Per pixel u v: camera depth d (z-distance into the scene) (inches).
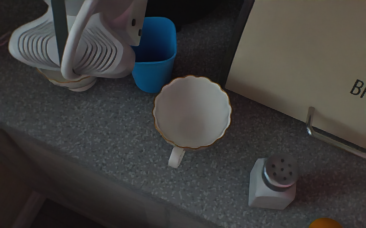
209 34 27.30
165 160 24.28
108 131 24.79
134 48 24.58
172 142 21.68
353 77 21.88
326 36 21.62
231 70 24.15
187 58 26.64
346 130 23.90
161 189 23.68
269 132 25.07
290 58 22.44
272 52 22.60
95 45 13.10
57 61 13.19
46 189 46.49
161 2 24.31
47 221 58.02
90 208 44.28
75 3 12.49
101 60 12.99
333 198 23.78
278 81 23.39
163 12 25.11
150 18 22.97
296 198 23.73
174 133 23.98
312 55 22.07
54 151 25.18
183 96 24.09
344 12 21.30
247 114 25.43
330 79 22.28
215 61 26.63
